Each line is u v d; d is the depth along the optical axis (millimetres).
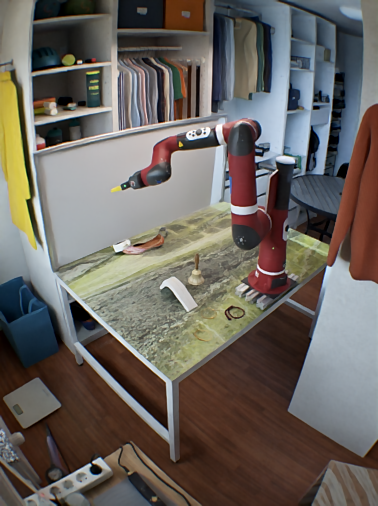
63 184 1744
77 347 2104
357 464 1583
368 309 1376
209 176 2517
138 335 1492
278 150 3195
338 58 4203
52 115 1715
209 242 2175
